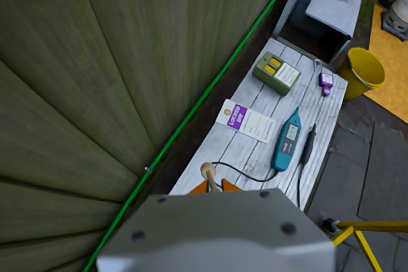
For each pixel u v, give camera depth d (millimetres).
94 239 583
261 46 1300
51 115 222
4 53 147
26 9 141
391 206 1007
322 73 617
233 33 754
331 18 1050
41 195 271
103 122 344
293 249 70
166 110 577
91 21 204
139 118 448
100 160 388
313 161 534
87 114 296
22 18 143
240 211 107
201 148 523
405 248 941
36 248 316
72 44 203
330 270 69
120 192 602
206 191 198
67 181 330
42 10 153
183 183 491
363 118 1188
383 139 1145
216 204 120
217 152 523
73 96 251
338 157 1083
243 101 577
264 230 85
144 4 264
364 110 1214
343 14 1075
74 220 416
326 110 593
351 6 1115
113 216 650
